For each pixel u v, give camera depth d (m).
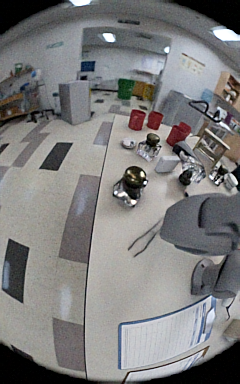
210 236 0.101
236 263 0.118
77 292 0.621
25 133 1.680
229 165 2.189
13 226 0.794
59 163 1.320
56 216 0.957
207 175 0.448
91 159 1.424
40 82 1.556
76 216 0.992
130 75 3.739
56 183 1.154
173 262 0.230
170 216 0.177
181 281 0.200
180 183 0.383
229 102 1.311
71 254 0.798
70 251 0.810
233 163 2.385
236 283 0.084
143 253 0.240
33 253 0.720
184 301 0.164
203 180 0.420
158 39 1.197
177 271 0.216
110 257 0.227
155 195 0.338
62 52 1.024
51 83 1.659
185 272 0.214
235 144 1.910
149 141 0.375
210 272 0.170
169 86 1.700
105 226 0.266
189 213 0.145
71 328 0.388
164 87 1.748
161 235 0.168
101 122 2.079
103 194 0.315
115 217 0.283
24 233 0.794
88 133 1.779
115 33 1.212
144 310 0.156
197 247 0.118
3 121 2.144
